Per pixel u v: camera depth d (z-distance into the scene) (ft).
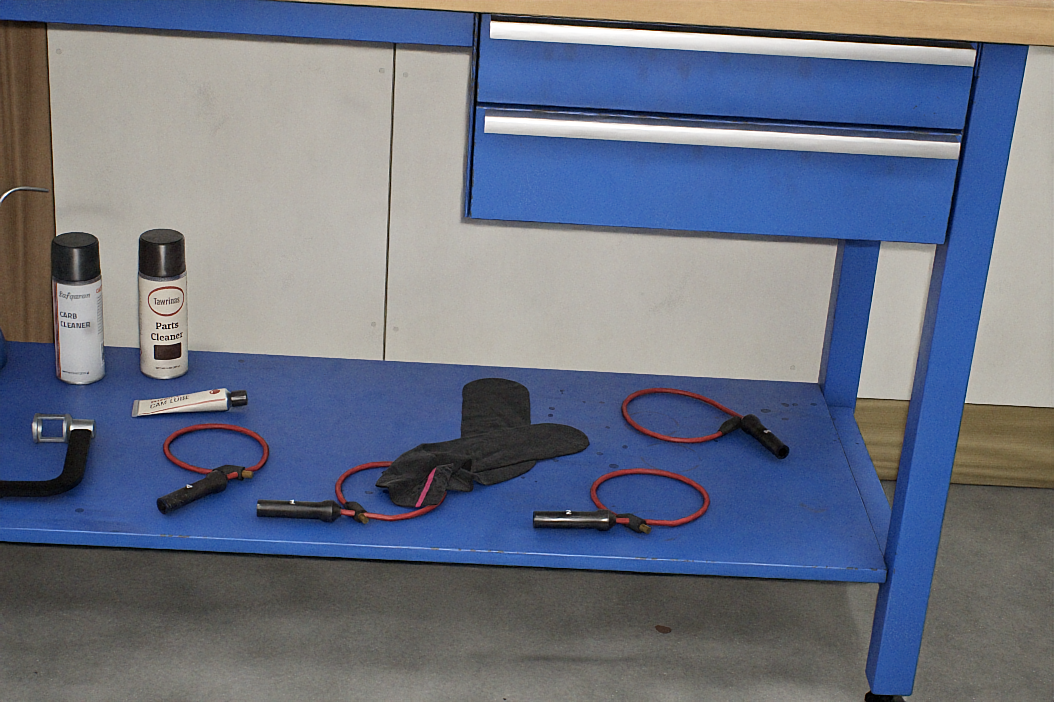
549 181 6.392
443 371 8.565
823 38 6.138
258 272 8.721
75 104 8.368
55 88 8.336
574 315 8.835
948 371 6.759
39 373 8.274
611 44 6.096
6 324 8.821
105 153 8.467
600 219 6.453
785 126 6.313
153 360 8.261
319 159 8.493
